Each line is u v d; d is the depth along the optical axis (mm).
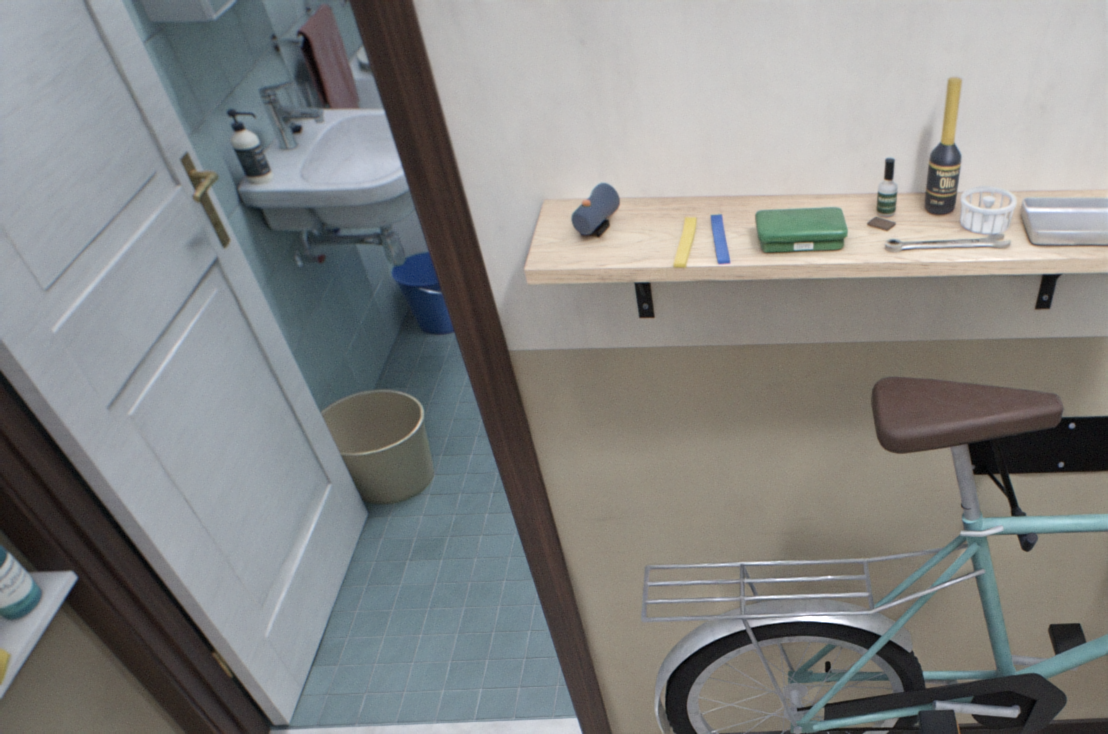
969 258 1145
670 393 1498
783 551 1791
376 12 1060
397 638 2559
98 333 1722
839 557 1812
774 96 1163
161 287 1911
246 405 2223
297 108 2560
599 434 1553
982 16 1107
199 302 2057
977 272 1154
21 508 1595
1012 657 1764
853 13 1097
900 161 1233
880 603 1579
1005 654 1631
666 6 1082
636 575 1822
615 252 1150
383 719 2380
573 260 1136
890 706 1668
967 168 1244
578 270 1125
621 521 1709
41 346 1583
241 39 2529
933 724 1603
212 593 2050
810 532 1756
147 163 1888
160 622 1924
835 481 1661
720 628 1537
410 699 2422
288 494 2406
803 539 1769
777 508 1704
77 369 1666
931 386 1240
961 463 1290
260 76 2622
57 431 1641
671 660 1602
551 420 1526
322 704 2410
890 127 1199
